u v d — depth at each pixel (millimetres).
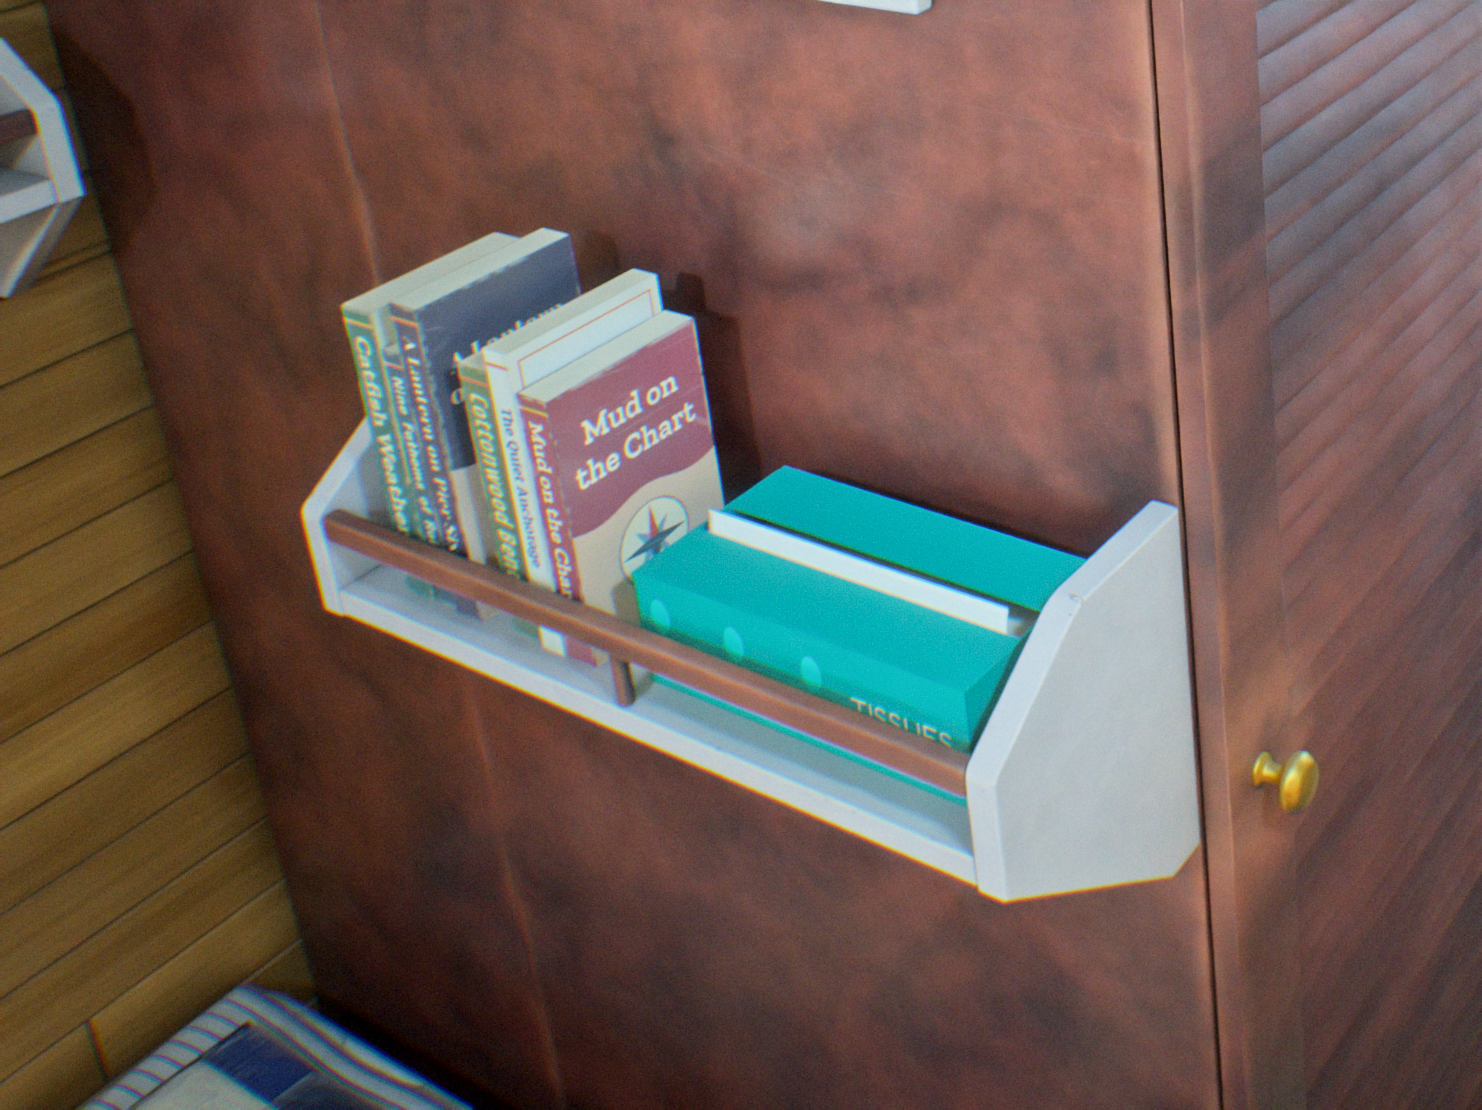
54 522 1510
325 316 1383
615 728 1036
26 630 1503
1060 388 1017
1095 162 953
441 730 1493
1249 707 1061
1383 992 1313
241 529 1558
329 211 1334
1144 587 977
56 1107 1578
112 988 1607
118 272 1528
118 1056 1620
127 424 1551
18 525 1486
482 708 1448
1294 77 1012
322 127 1305
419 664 1477
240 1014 1636
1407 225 1179
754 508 1079
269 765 1675
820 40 1026
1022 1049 1229
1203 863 1083
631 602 1079
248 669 1635
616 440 1052
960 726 924
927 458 1091
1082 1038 1192
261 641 1605
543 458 1023
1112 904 1134
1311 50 1030
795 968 1338
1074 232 976
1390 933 1320
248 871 1704
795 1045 1371
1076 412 1017
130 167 1460
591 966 1490
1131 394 992
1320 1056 1232
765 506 1080
